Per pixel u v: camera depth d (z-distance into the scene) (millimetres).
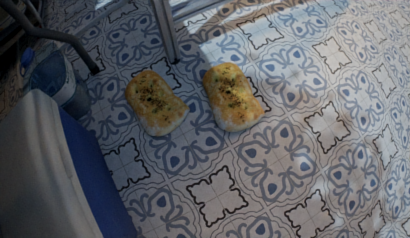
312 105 761
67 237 339
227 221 665
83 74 827
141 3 921
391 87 776
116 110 777
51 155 392
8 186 364
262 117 754
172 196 691
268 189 688
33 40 923
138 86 755
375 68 804
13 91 835
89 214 421
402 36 877
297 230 645
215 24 868
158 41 853
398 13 937
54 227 343
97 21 900
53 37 558
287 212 664
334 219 646
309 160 708
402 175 660
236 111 719
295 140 728
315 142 724
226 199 684
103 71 825
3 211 346
